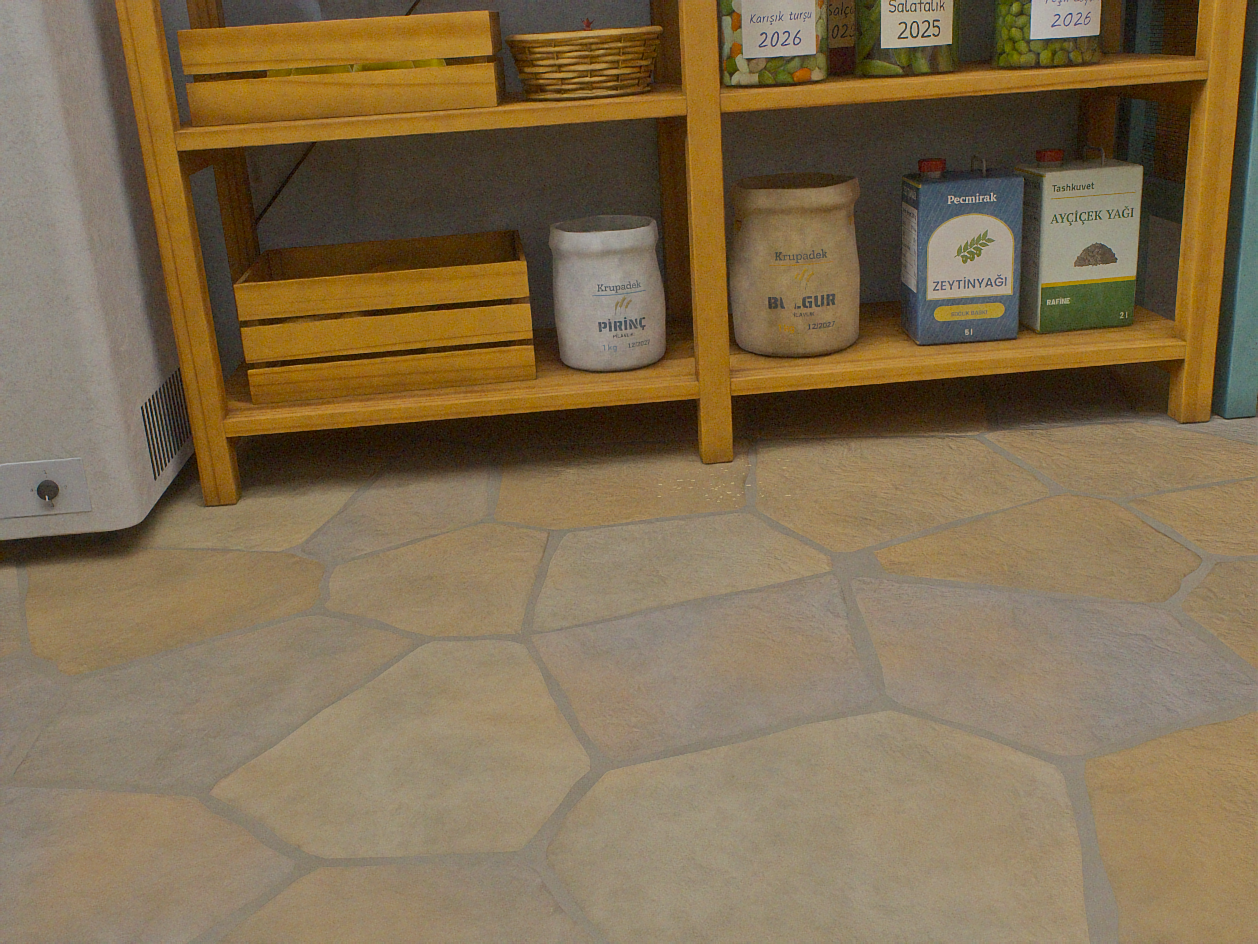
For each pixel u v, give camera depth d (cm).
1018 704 118.9
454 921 94.9
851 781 108.8
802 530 161.1
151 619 148.0
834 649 131.0
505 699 125.6
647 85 182.8
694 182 172.9
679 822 104.7
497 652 135.0
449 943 92.7
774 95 170.4
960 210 186.5
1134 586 140.2
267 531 171.7
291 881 100.9
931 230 187.3
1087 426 191.8
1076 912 92.0
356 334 183.7
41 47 145.7
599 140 212.1
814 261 186.0
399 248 209.4
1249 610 133.7
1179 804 103.0
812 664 128.3
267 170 209.5
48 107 147.4
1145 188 211.5
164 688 132.0
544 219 215.5
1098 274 193.2
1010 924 91.2
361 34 170.1
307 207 211.9
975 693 121.2
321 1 202.0
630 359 188.7
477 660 133.6
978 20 210.9
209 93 171.6
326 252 208.2
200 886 100.8
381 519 173.5
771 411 208.4
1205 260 182.1
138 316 170.8
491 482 185.2
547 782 111.5
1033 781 107.4
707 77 168.7
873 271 222.9
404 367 186.0
